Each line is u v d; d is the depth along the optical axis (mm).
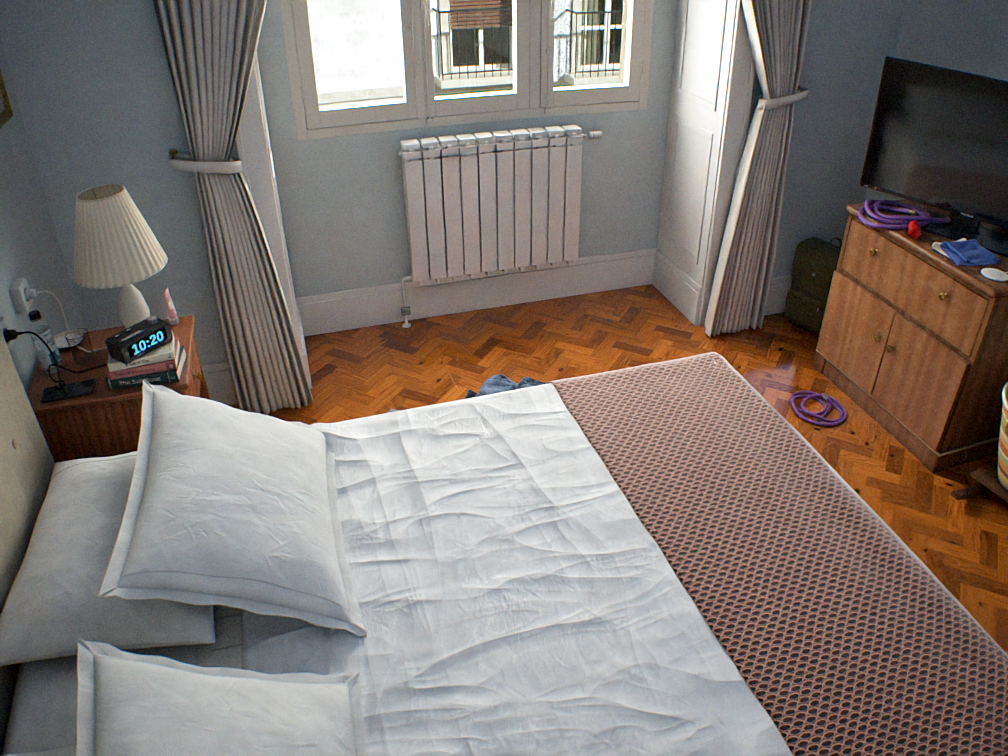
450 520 1889
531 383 3246
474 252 3693
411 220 3512
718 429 2180
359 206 3530
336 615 1590
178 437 1745
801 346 3667
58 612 1462
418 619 1634
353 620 1613
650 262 4148
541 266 3972
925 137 2766
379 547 1813
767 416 2230
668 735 1394
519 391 2355
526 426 2207
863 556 1760
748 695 1460
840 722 1396
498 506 1930
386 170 3477
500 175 3521
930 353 2756
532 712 1442
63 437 2147
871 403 3161
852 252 3114
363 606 1663
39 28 2341
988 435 2860
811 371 3480
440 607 1661
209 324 3091
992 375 2661
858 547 1786
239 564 1524
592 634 1596
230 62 2467
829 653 1533
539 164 3547
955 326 2638
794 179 3551
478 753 1370
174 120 2638
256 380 3132
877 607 1627
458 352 3641
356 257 3660
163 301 2980
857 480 2842
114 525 1645
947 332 2681
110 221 2064
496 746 1382
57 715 1416
